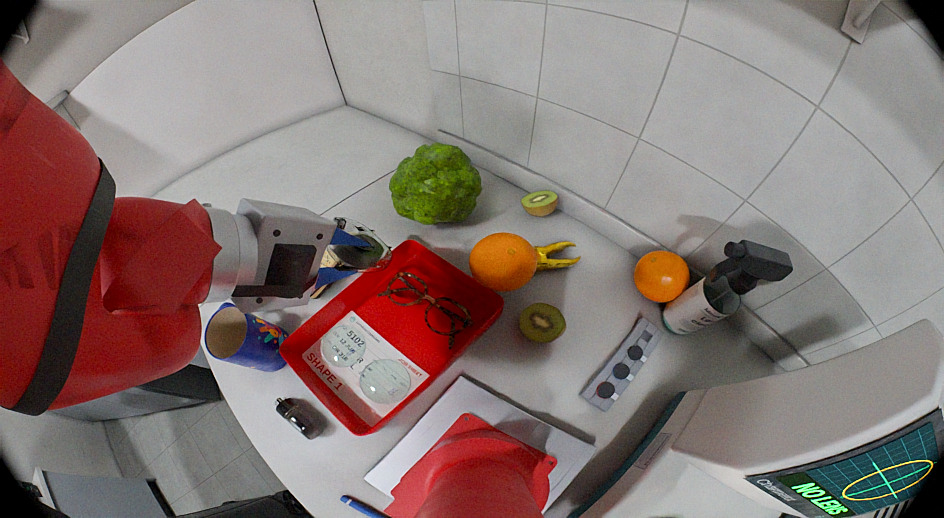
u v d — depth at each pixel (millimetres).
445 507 95
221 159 673
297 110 717
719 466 123
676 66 190
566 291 394
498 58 330
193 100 493
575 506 222
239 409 289
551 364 336
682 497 161
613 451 262
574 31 231
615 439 271
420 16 344
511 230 459
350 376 324
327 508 218
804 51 78
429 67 439
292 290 197
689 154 254
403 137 631
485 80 379
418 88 508
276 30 465
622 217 400
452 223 471
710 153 232
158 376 76
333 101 750
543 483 188
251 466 818
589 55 247
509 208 487
